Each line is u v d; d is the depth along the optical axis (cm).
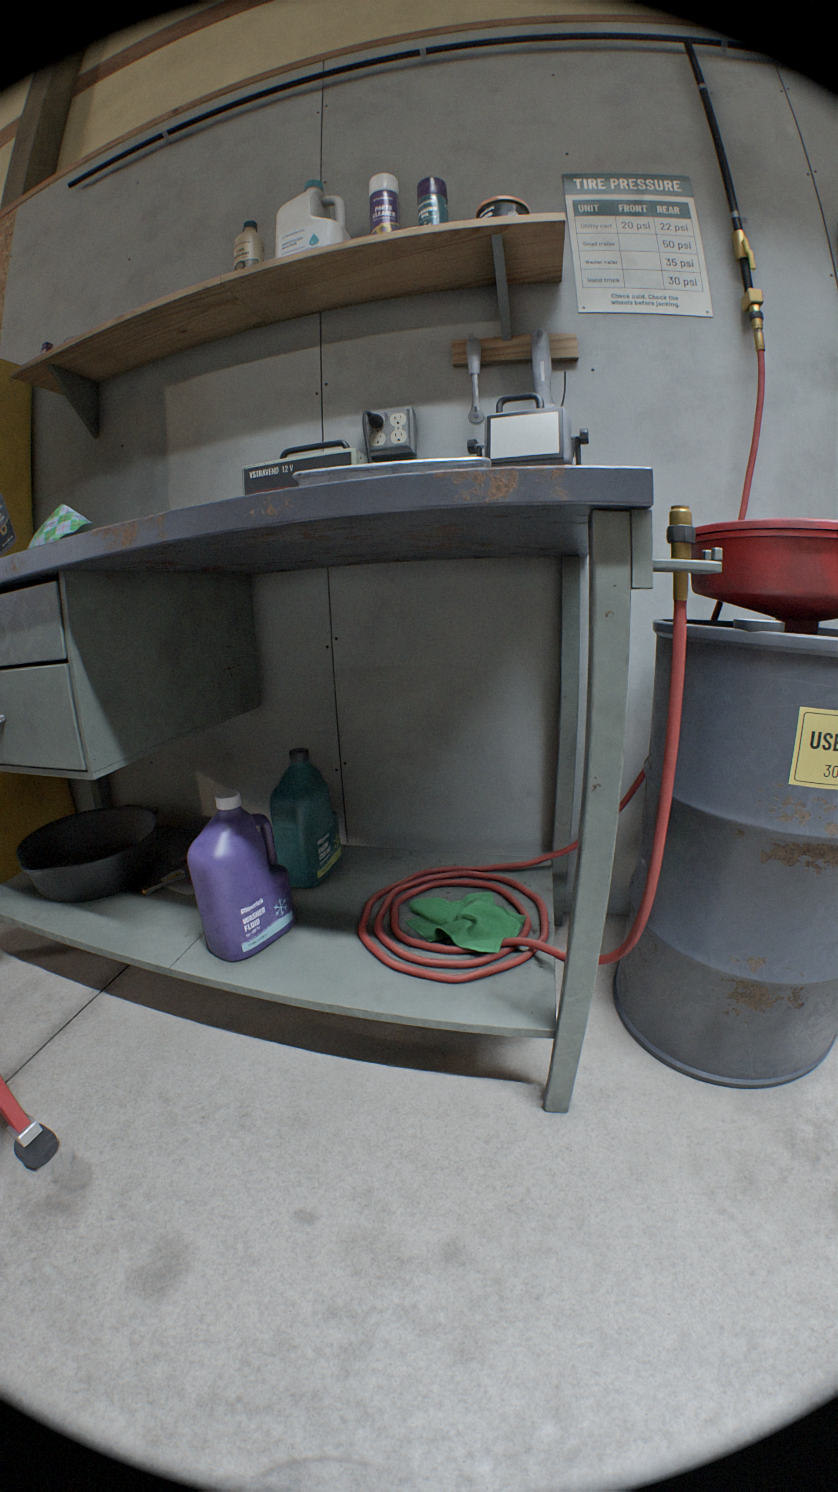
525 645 109.2
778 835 57.3
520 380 93.2
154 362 107.2
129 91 89.9
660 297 80.6
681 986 72.0
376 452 100.4
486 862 117.3
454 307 90.8
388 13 70.9
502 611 108.3
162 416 111.2
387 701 119.5
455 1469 22.7
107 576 71.4
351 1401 30.0
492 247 73.6
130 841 127.9
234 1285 42.6
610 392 90.0
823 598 53.1
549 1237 49.2
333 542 70.0
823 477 83.8
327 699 122.7
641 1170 56.8
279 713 126.5
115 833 127.7
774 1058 64.3
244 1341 35.8
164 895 104.4
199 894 81.2
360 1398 30.4
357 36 75.9
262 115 79.8
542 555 98.2
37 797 136.5
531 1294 41.9
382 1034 88.7
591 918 58.3
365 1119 70.1
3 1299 32.9
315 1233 50.9
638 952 82.7
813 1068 65.9
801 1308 31.7
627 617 48.5
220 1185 56.8
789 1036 62.7
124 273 100.7
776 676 54.4
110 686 74.2
